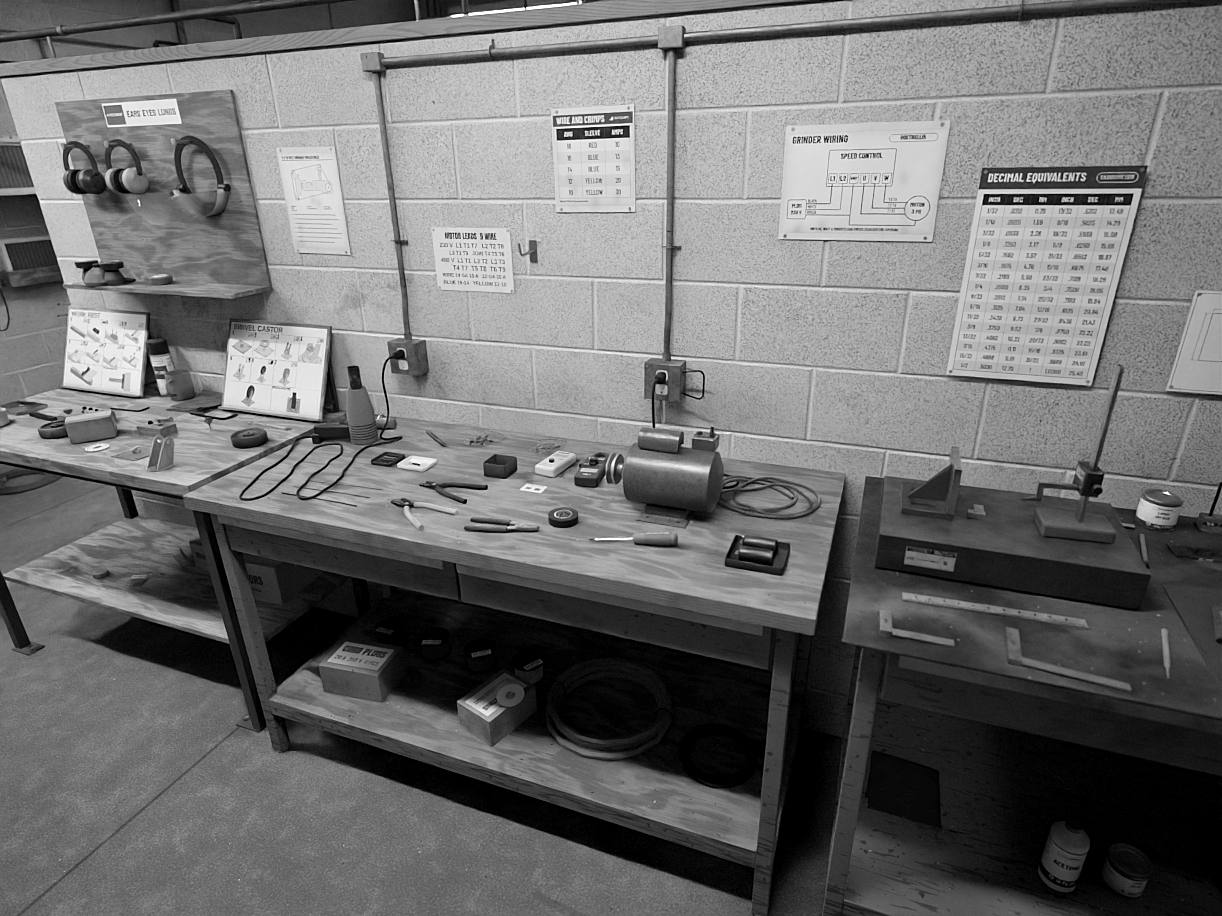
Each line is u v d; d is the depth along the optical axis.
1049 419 1.686
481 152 1.953
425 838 1.935
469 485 1.857
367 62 1.945
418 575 1.698
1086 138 1.464
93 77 2.348
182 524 3.082
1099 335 1.574
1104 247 1.511
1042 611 1.317
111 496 4.001
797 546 1.553
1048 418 1.686
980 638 1.248
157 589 2.554
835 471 1.924
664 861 1.857
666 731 1.980
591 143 1.832
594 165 1.850
